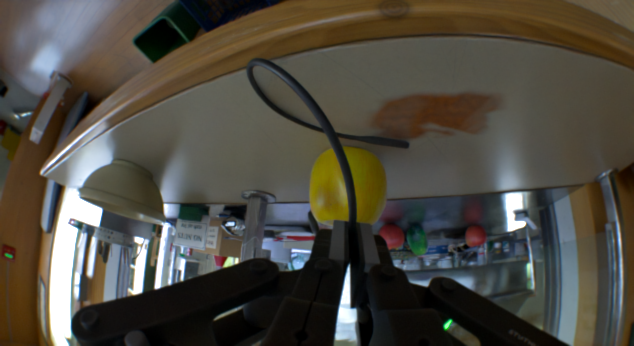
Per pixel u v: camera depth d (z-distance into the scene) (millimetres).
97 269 566
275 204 407
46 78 906
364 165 186
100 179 214
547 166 192
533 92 103
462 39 88
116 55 959
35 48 599
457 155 201
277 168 262
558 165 185
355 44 105
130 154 243
